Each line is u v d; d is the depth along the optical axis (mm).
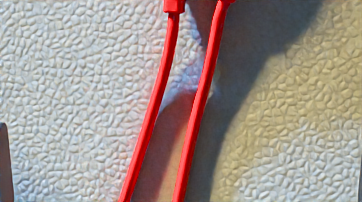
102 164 239
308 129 225
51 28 238
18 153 244
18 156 244
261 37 225
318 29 222
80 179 241
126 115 236
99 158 239
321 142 225
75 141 240
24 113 242
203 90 226
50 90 240
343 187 225
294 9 223
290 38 224
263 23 225
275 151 228
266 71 226
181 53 230
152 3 231
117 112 236
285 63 225
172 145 234
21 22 239
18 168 244
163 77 228
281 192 229
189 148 230
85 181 241
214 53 224
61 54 238
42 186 244
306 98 225
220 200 233
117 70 235
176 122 233
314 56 223
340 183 225
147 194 237
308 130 225
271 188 229
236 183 231
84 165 240
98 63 236
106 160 239
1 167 162
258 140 229
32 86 241
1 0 240
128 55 234
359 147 223
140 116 235
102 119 237
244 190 231
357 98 222
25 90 241
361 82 221
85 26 235
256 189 230
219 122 230
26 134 243
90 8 235
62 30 237
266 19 225
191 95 231
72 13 236
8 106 243
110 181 239
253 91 227
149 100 234
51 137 241
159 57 232
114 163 238
